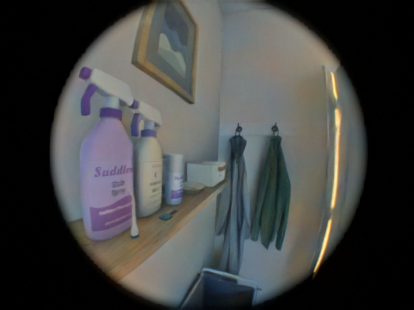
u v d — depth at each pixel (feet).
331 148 2.774
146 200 0.899
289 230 3.084
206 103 2.781
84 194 0.566
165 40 1.404
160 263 1.530
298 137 3.069
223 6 3.405
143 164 0.883
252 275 3.338
